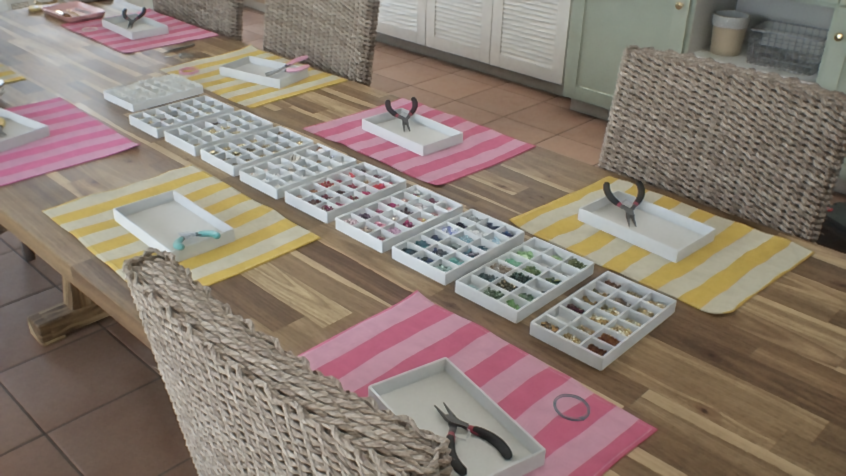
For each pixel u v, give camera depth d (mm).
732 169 1611
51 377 2313
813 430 1064
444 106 4293
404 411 1076
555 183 1710
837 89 3271
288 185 1631
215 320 828
